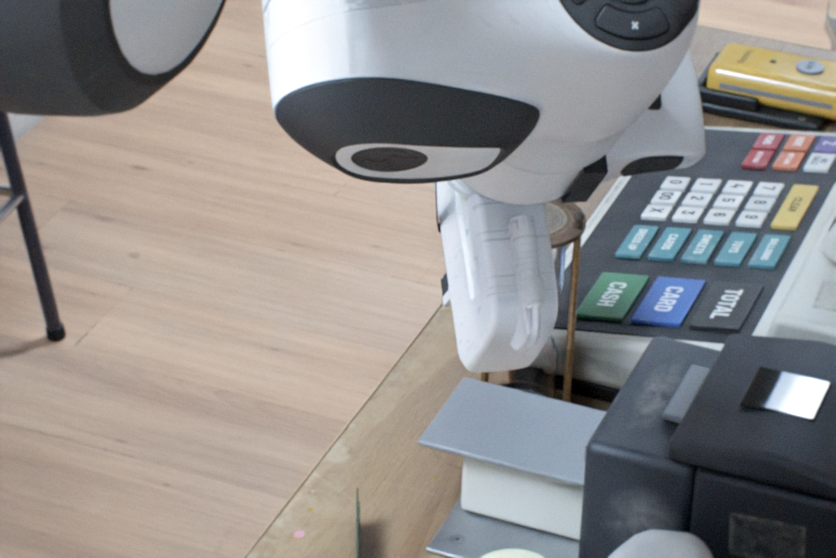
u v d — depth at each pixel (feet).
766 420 4.503
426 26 3.145
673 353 4.828
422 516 4.907
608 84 3.186
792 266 5.398
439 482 5.012
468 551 4.793
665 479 4.511
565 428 4.871
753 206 5.661
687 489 4.507
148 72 2.000
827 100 6.402
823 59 6.854
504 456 4.780
